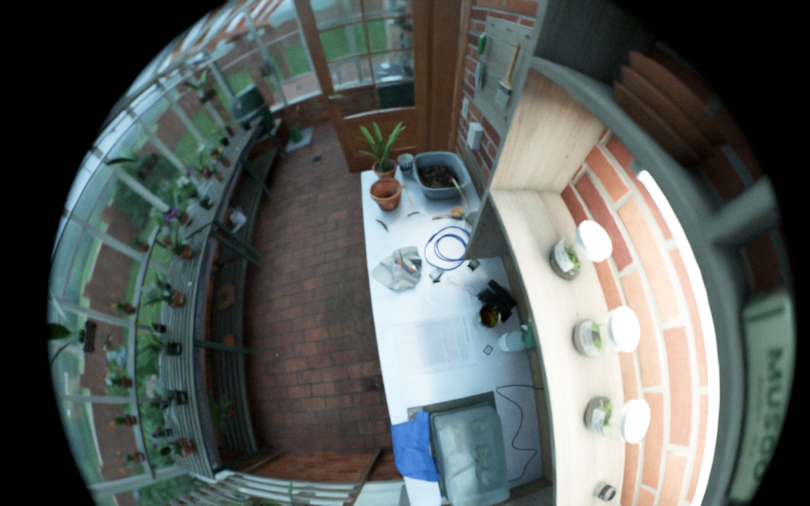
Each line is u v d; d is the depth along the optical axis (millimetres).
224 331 1575
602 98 102
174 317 989
